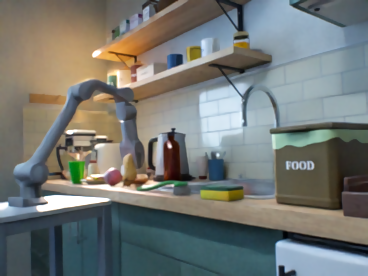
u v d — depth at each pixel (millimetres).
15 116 2173
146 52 2163
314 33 1269
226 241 841
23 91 2212
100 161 1781
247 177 1504
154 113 2073
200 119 1747
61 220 1035
